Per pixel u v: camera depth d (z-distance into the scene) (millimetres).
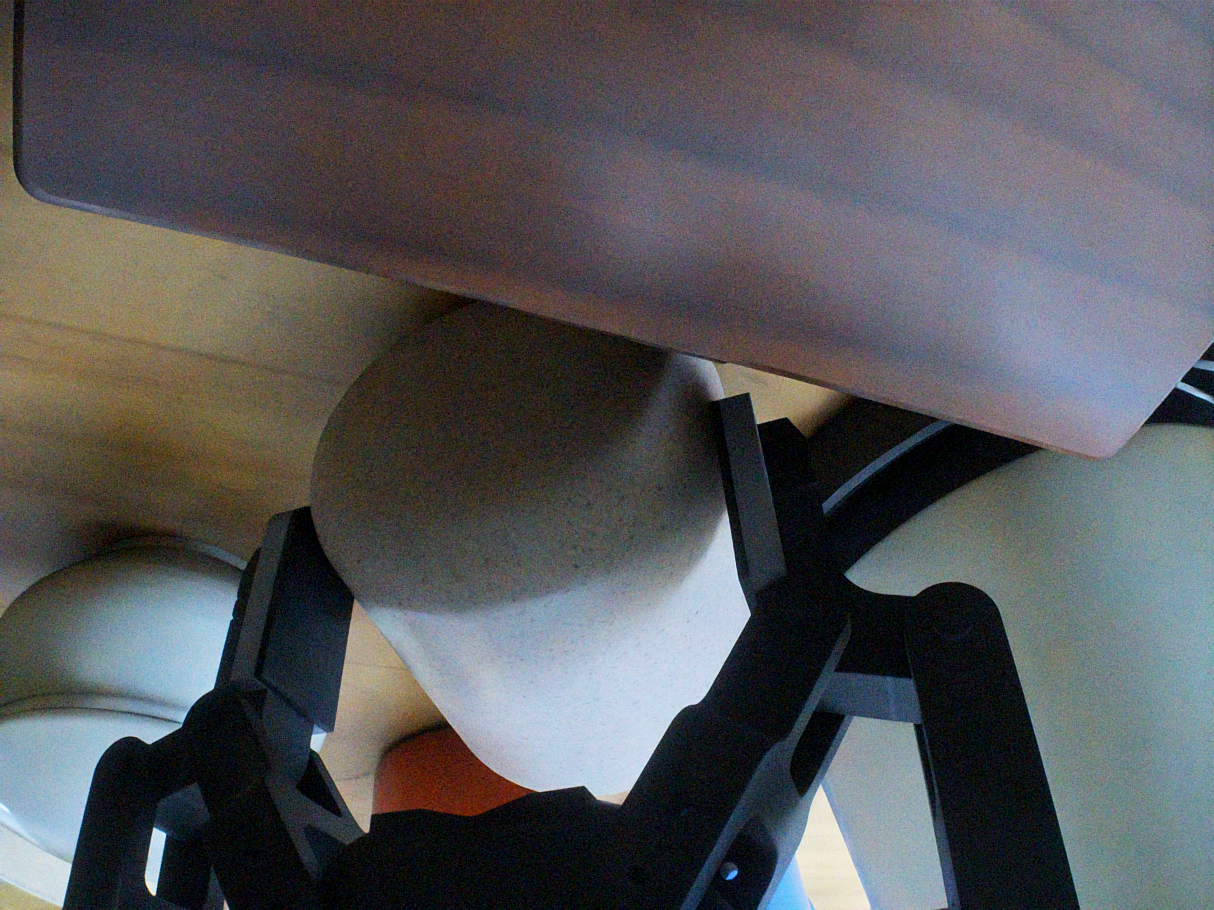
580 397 147
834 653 107
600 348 155
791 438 136
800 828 118
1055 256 105
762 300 105
